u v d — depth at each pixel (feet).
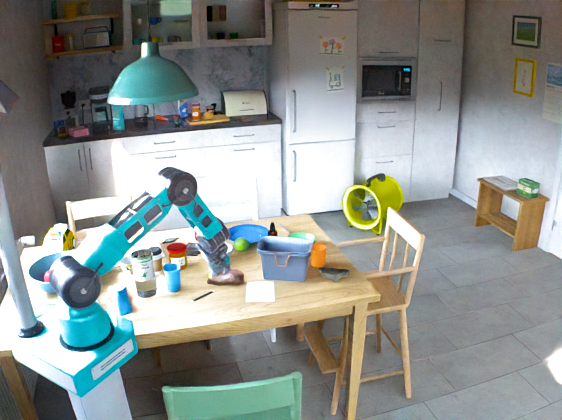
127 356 4.365
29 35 10.564
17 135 9.281
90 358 3.988
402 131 14.751
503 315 9.754
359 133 14.353
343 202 13.710
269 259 6.247
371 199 13.554
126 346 4.330
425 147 15.197
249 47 14.378
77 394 3.868
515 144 13.223
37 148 11.134
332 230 13.877
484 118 14.415
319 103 13.348
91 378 3.956
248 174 13.866
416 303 10.316
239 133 13.361
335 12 12.536
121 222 4.279
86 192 12.642
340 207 14.711
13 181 8.755
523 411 7.141
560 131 11.457
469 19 14.258
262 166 13.905
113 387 4.336
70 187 12.456
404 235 7.145
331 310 6.111
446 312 9.956
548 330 9.154
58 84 13.057
